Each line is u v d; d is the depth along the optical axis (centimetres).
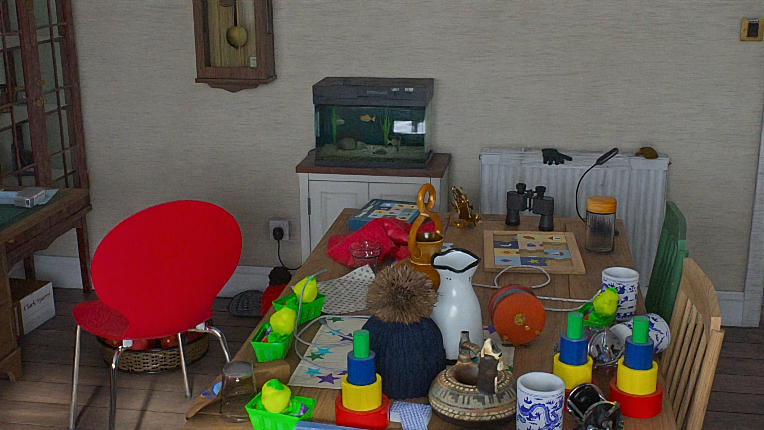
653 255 394.0
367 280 248.5
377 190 383.6
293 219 429.8
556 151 377.9
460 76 399.2
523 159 377.3
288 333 202.4
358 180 383.8
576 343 177.9
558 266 255.0
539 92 395.6
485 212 401.0
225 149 425.9
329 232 289.6
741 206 394.7
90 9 418.3
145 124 429.1
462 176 411.1
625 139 395.0
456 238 283.1
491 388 170.6
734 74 380.6
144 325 279.3
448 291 195.7
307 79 410.7
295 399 172.7
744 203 394.1
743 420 328.7
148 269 271.8
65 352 385.9
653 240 392.4
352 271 250.2
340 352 205.9
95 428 326.1
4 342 353.2
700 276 213.5
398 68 402.7
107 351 369.7
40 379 362.6
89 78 427.4
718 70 381.2
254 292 428.1
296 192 426.0
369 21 399.2
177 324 284.6
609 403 168.0
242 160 426.0
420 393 184.8
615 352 194.3
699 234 400.8
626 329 197.4
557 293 239.2
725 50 378.7
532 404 166.1
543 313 205.9
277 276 408.1
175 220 270.3
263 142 422.0
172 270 276.0
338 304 232.6
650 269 396.3
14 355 358.4
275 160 423.4
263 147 422.7
